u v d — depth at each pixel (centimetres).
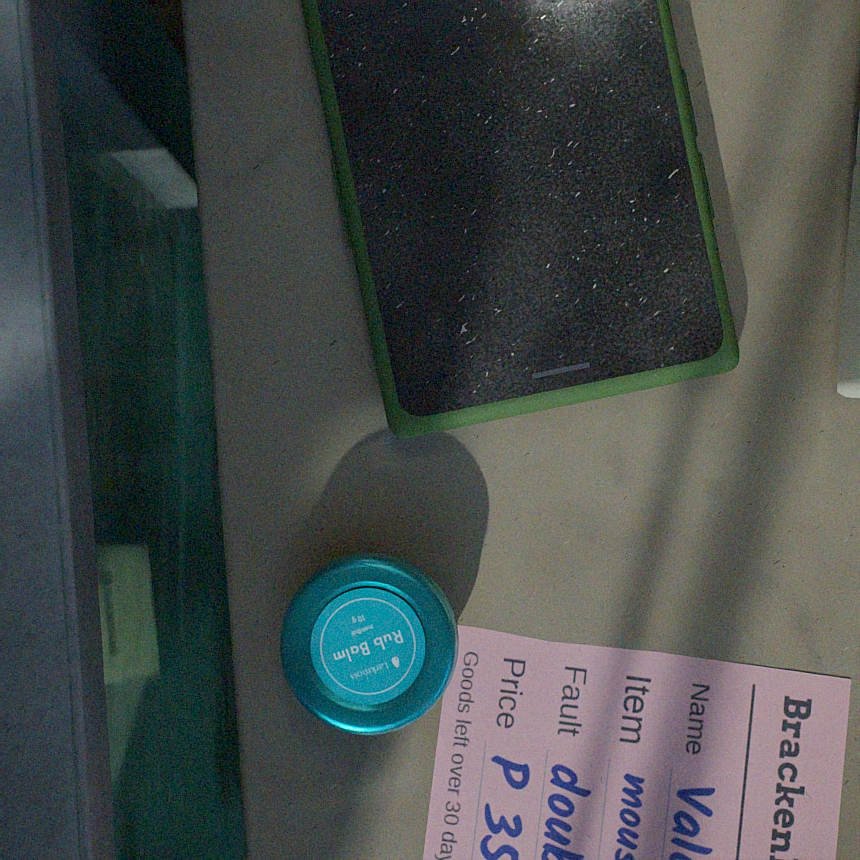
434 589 32.5
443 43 33.4
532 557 34.1
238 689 34.1
